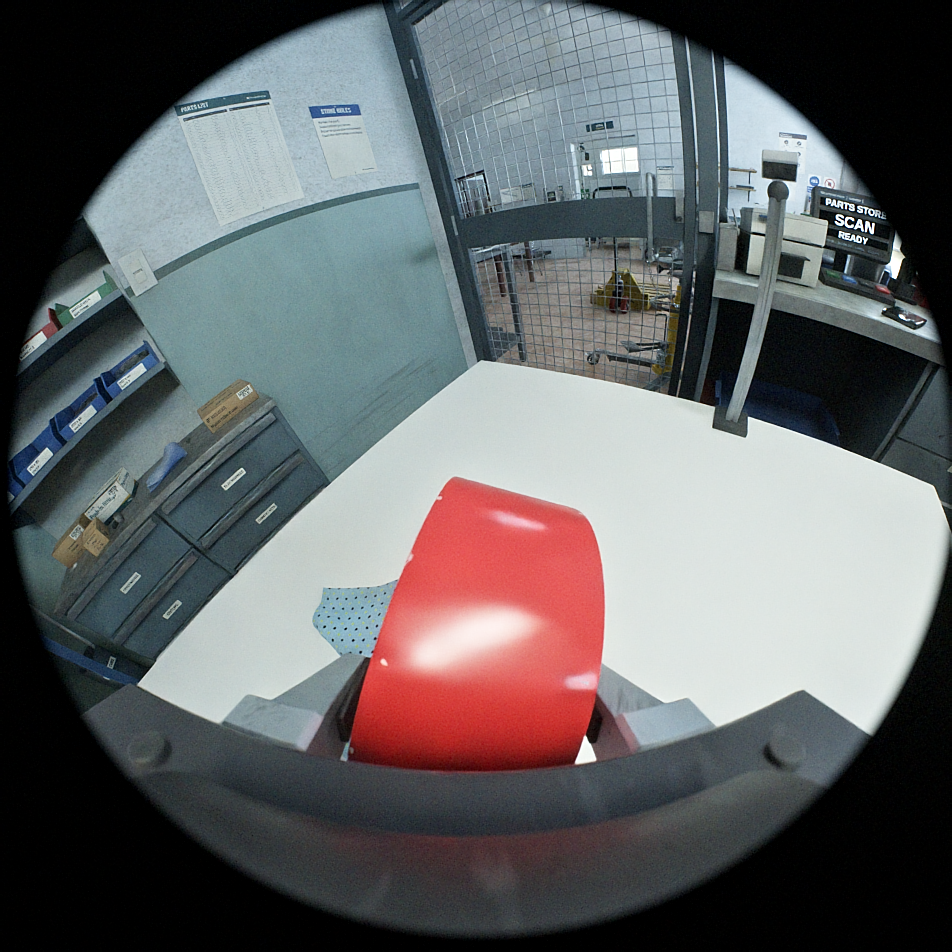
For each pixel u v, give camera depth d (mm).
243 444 616
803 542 259
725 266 503
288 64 409
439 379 1506
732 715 175
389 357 1234
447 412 610
